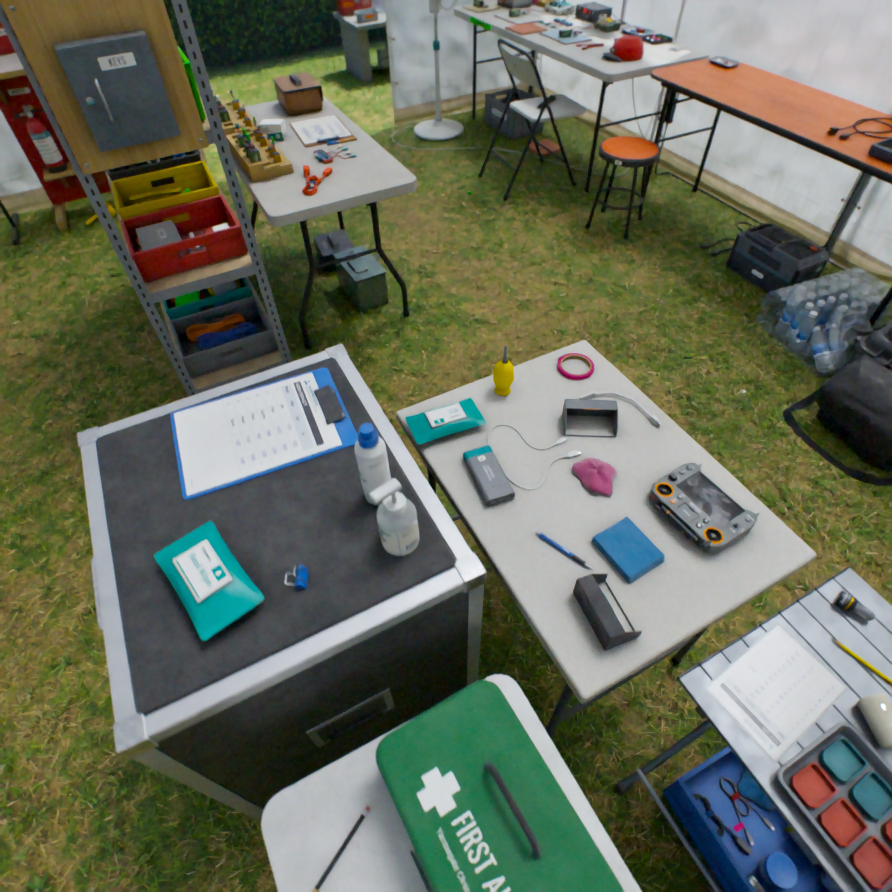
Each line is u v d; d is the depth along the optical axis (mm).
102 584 862
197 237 2033
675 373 2528
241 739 866
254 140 2420
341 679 890
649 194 3609
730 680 984
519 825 734
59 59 1421
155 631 809
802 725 933
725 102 2707
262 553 890
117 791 1497
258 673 770
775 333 2698
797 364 2524
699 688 978
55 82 1493
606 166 3108
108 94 1518
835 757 894
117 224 3554
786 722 937
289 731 936
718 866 1316
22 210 3702
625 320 2787
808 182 3076
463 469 1308
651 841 1401
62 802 1481
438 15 4115
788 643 1024
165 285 2046
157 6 1487
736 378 2478
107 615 829
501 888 691
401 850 819
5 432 2380
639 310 2822
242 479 984
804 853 1365
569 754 1524
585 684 987
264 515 937
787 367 2539
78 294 3048
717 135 3463
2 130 3391
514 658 1713
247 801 1077
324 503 950
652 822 1428
